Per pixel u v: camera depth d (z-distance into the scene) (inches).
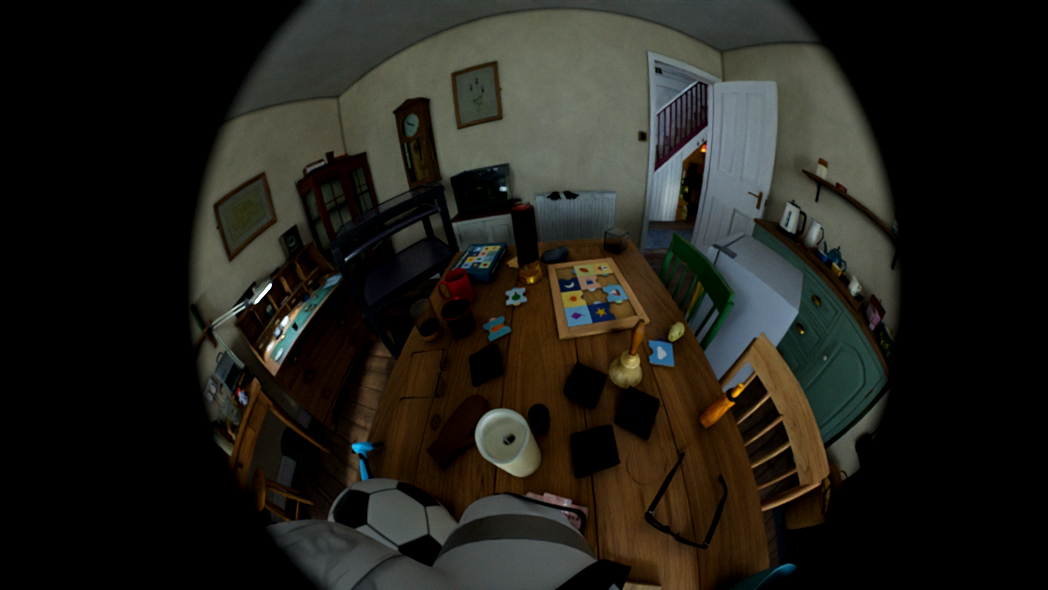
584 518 2.60
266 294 19.85
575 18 33.86
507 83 48.46
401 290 37.26
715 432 10.75
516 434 9.86
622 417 13.46
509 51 41.56
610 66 44.30
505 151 62.07
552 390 16.65
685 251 25.25
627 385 15.77
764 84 18.55
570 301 24.57
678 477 9.19
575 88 49.89
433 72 42.27
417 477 10.25
